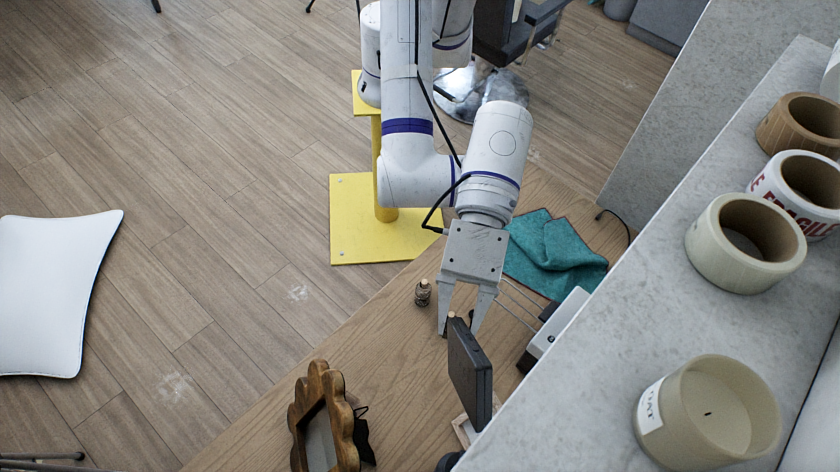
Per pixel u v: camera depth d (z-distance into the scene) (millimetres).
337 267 2099
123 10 3018
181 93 2637
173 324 1901
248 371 1820
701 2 2825
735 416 370
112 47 2812
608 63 3077
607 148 2639
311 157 2445
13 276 1806
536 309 1226
